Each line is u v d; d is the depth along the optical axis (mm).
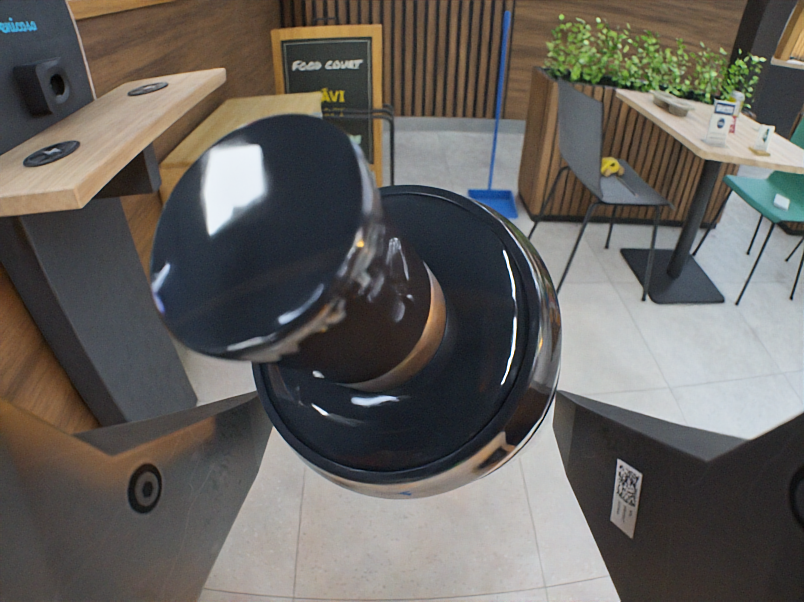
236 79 2003
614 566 73
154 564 60
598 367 1523
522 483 1186
